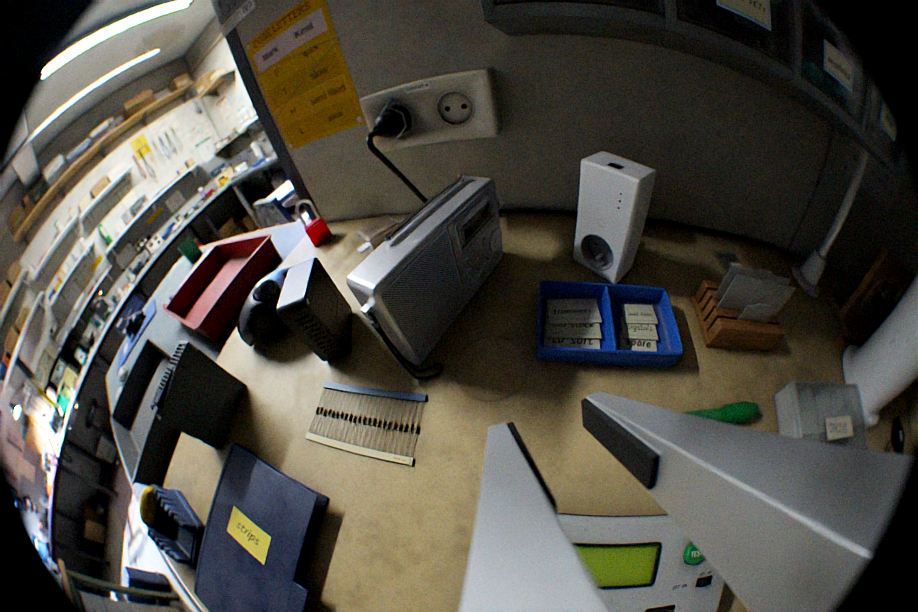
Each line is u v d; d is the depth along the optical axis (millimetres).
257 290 264
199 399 196
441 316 241
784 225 200
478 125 250
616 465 157
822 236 156
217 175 2171
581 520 117
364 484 183
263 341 283
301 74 245
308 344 236
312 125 316
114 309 1108
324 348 246
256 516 153
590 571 96
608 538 105
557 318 238
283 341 299
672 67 150
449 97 234
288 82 254
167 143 1500
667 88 172
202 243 2323
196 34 877
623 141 247
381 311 182
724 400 155
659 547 90
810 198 140
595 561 99
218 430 213
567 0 80
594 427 62
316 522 162
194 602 82
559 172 309
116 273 1277
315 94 273
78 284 798
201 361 206
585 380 204
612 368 204
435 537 151
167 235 1730
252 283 461
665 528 97
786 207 180
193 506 167
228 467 184
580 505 146
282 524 149
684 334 203
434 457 190
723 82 127
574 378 207
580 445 173
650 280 250
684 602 58
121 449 202
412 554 144
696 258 254
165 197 1720
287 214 895
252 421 234
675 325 189
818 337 133
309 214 469
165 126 1375
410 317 204
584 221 241
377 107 250
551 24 112
